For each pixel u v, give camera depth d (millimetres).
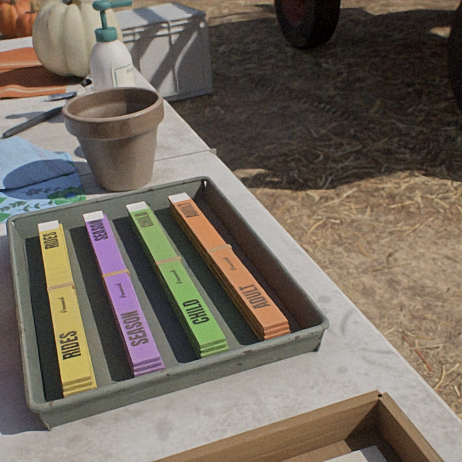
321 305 535
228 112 3225
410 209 2211
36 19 1135
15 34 2638
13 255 590
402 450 383
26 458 416
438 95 3215
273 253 559
